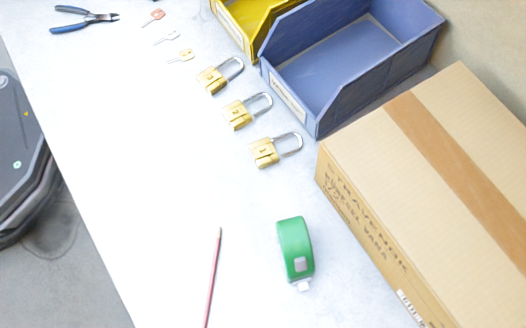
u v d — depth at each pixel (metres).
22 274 1.429
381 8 0.861
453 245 0.552
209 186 0.720
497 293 0.523
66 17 0.893
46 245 1.480
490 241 0.555
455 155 0.614
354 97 0.742
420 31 0.802
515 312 0.512
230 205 0.705
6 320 1.356
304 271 0.622
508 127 0.639
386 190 0.588
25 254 1.462
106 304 1.392
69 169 0.728
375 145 0.621
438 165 0.606
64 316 1.369
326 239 0.681
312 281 0.649
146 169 0.732
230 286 0.643
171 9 0.908
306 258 0.615
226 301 0.632
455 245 0.552
